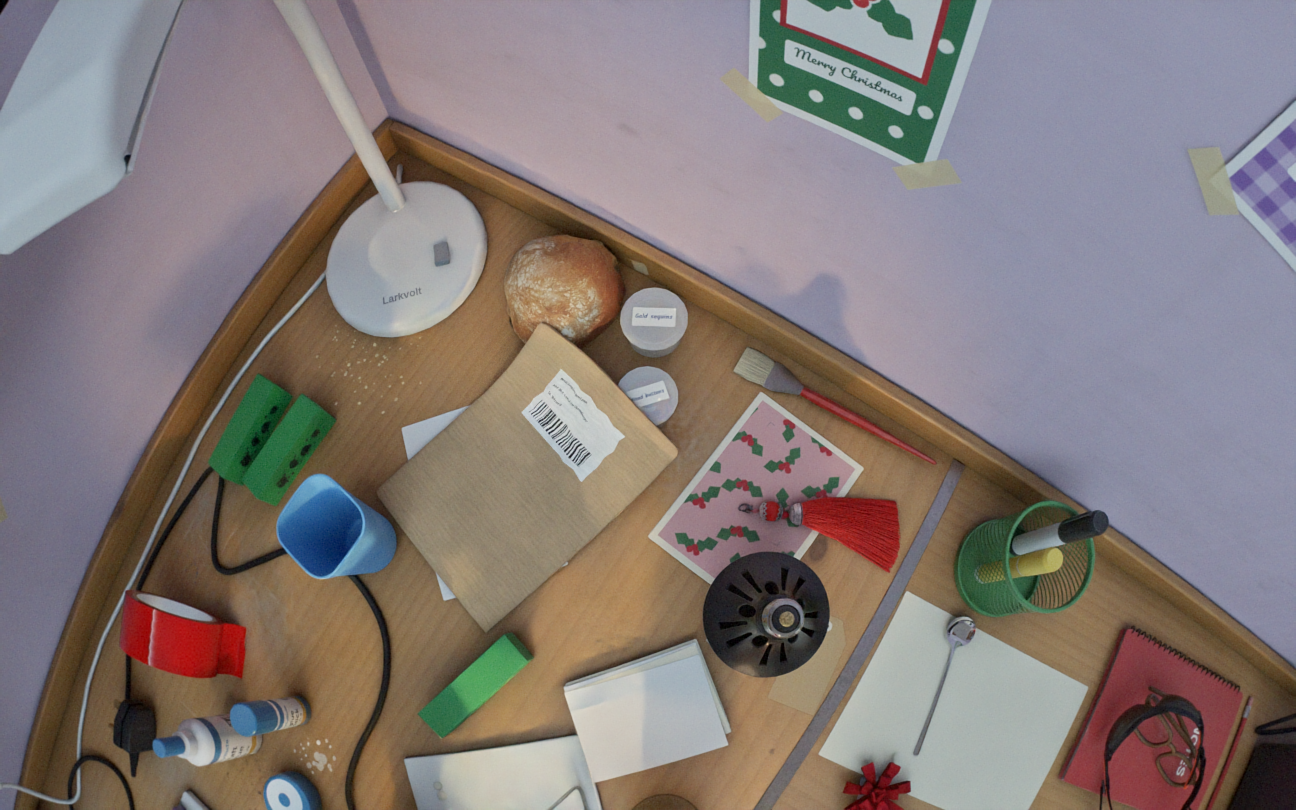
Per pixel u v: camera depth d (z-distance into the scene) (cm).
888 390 53.9
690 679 50.7
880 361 53.2
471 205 60.8
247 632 51.7
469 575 53.2
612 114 43.8
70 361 39.3
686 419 57.3
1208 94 17.8
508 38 41.2
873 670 51.7
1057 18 20.1
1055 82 22.9
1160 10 16.4
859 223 39.9
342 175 59.6
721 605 41.3
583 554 54.3
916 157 31.9
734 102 36.4
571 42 38.6
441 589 53.2
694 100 38.1
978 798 48.4
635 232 57.6
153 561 52.7
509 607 52.6
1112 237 27.9
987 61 24.3
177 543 53.6
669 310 56.6
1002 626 52.6
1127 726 44.5
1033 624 52.6
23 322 32.9
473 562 53.5
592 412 55.1
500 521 54.4
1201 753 41.8
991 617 52.8
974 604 52.9
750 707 51.1
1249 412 29.5
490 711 50.7
